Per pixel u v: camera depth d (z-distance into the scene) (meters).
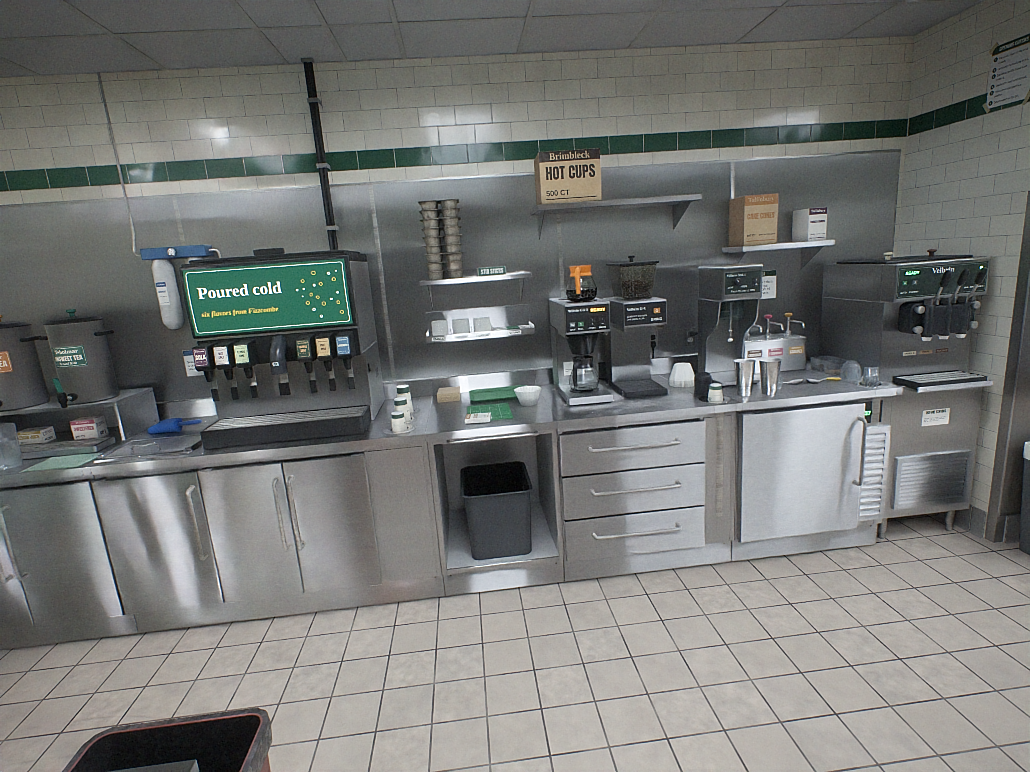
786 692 2.093
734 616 2.542
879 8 2.756
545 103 3.066
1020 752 1.787
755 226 3.098
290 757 1.972
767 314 3.447
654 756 1.870
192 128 2.926
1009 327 2.779
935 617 2.437
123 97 2.865
